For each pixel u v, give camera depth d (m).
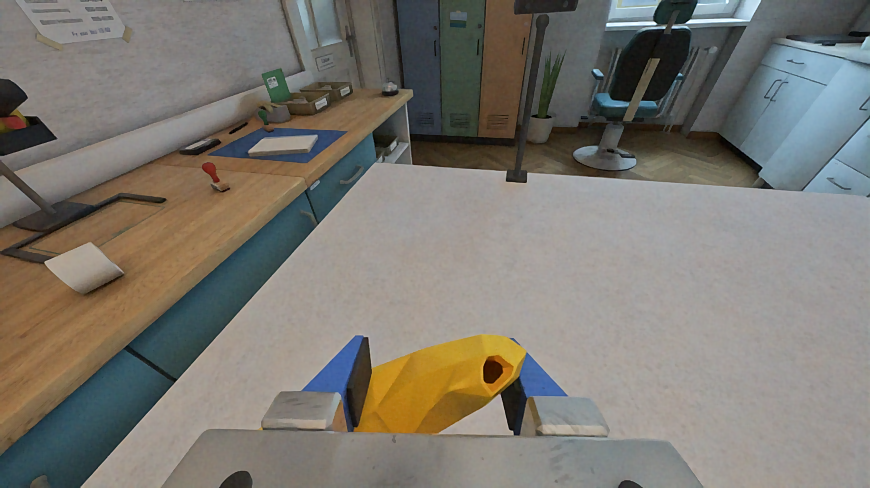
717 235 0.611
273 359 0.447
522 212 0.711
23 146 0.511
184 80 1.050
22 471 0.374
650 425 0.355
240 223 0.631
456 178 0.862
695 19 2.672
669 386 0.388
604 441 0.068
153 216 0.671
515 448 0.067
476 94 2.830
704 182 2.353
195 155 0.948
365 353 0.115
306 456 0.065
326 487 0.059
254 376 0.428
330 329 0.483
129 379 0.475
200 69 1.097
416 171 0.910
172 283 0.501
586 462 0.064
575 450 0.066
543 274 0.552
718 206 0.689
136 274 0.522
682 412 0.363
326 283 0.564
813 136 1.828
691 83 2.825
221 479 0.061
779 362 0.404
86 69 0.809
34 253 0.574
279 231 0.755
